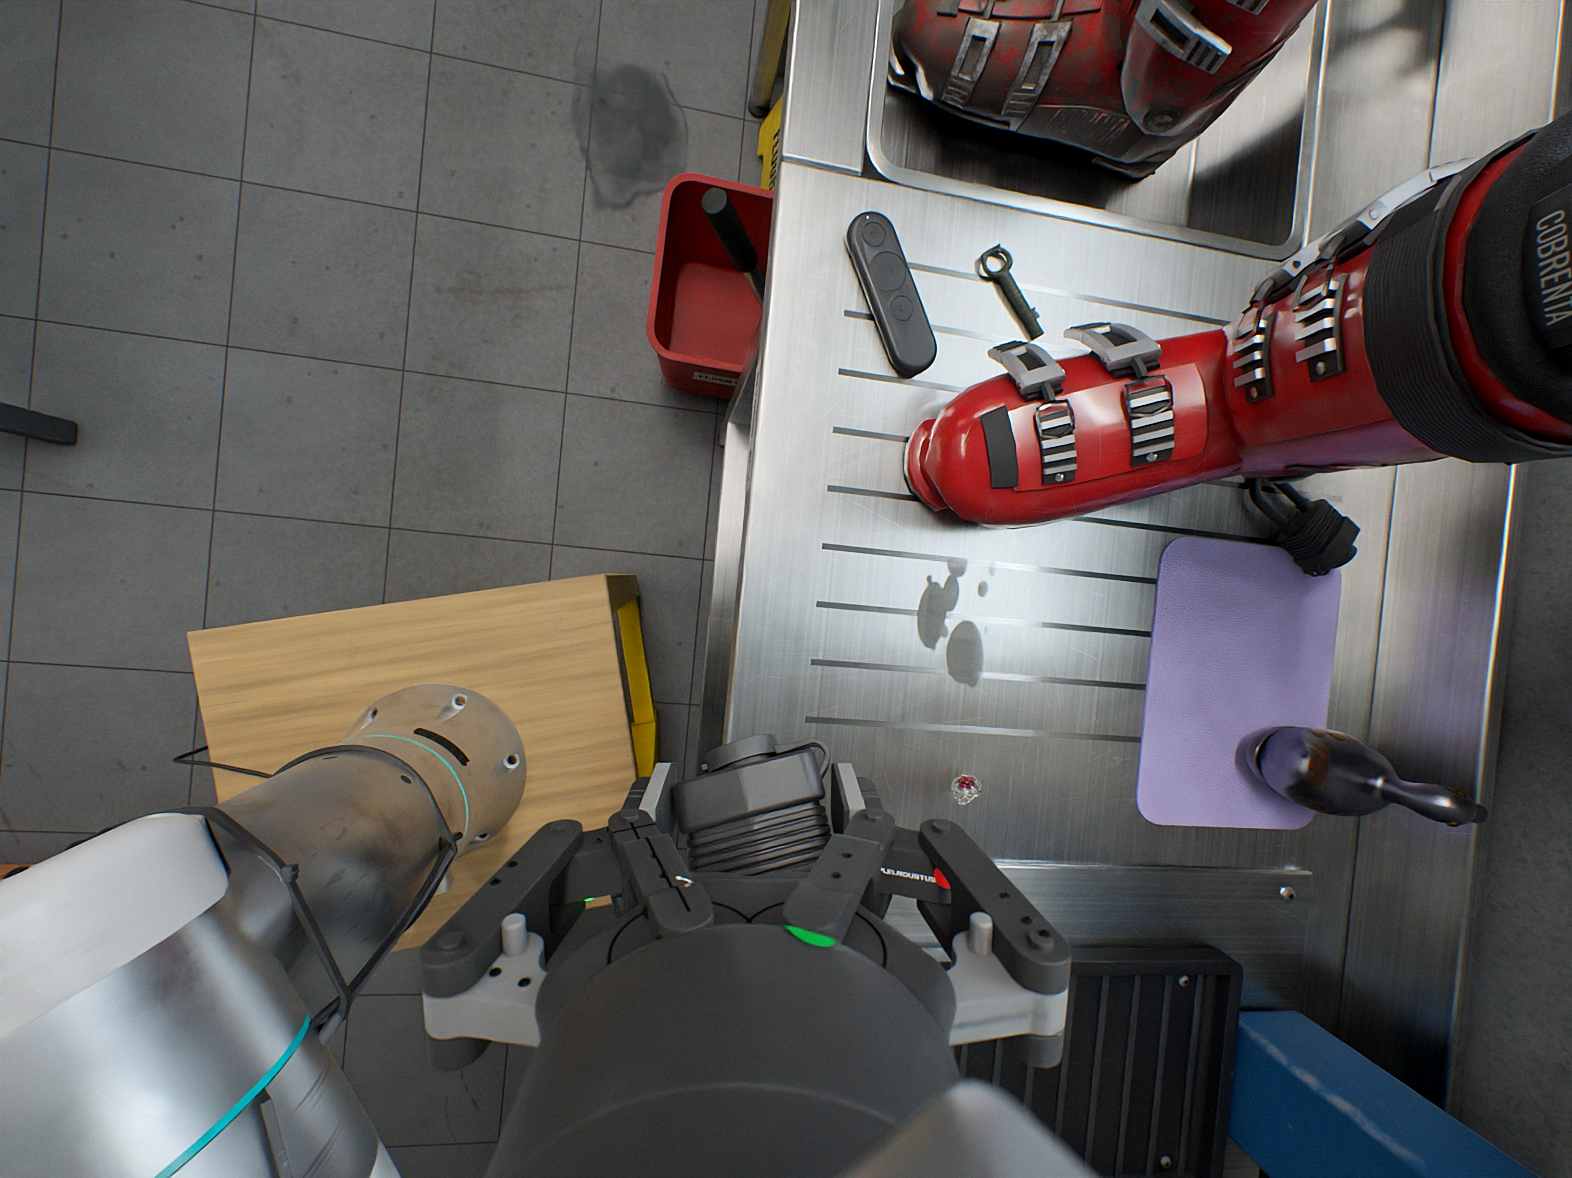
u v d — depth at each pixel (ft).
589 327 4.261
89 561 3.837
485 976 0.453
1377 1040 1.852
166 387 3.877
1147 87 1.782
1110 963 1.721
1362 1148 1.481
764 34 3.738
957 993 0.441
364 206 4.024
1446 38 1.911
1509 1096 1.649
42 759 3.825
